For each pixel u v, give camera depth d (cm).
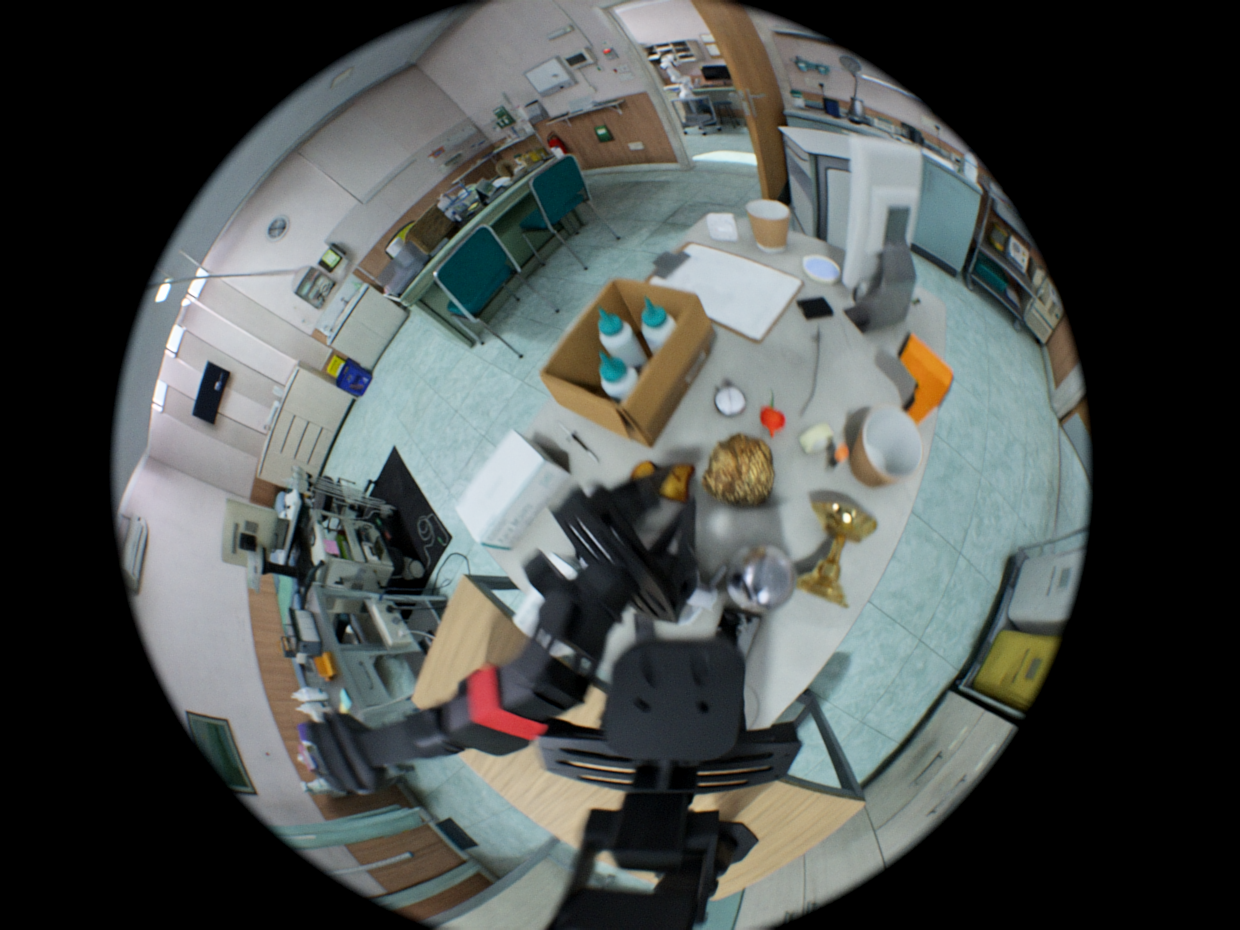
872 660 72.8
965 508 67.4
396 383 263.0
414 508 192.0
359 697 64.3
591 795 38.2
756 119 66.3
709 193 176.8
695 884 13.4
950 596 62.0
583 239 210.6
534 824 93.9
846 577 35.0
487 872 74.7
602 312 44.1
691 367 46.4
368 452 250.5
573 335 49.3
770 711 33.0
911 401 31.9
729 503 44.8
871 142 10.4
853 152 13.9
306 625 77.2
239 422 205.1
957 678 44.2
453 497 178.2
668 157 192.9
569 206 159.7
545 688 16.3
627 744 8.0
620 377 43.5
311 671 73.3
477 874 68.0
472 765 48.8
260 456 244.8
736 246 59.0
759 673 36.1
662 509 49.9
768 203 47.0
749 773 10.4
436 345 247.5
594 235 207.0
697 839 5.2
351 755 14.3
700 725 7.8
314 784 56.1
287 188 98.2
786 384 46.7
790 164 74.0
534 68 101.3
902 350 27.2
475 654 57.4
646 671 9.2
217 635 86.0
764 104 62.3
